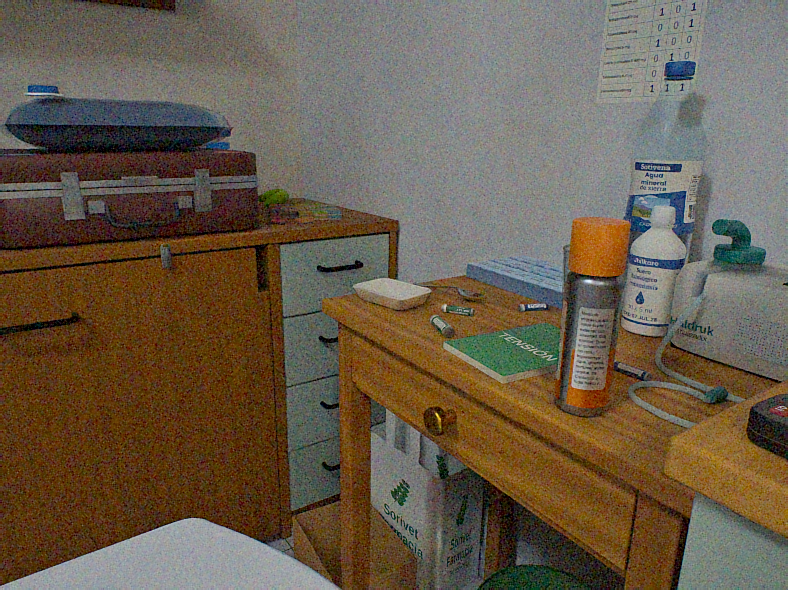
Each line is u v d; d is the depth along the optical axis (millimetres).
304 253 1229
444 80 1148
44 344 989
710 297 598
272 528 1353
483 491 1215
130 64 1419
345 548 921
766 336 558
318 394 1337
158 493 1172
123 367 1073
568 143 925
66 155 968
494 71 1034
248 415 1245
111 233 1030
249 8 1544
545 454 524
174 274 1084
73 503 1081
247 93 1595
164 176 1055
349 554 912
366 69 1372
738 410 334
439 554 1169
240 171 1127
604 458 447
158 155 1042
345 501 895
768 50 673
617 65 833
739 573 296
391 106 1310
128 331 1062
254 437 1266
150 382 1108
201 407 1179
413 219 1304
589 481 486
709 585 311
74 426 1049
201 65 1511
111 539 1140
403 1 1219
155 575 534
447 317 747
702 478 292
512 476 566
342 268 1249
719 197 743
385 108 1331
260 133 1642
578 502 500
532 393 534
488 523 1136
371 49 1343
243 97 1592
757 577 289
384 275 1361
